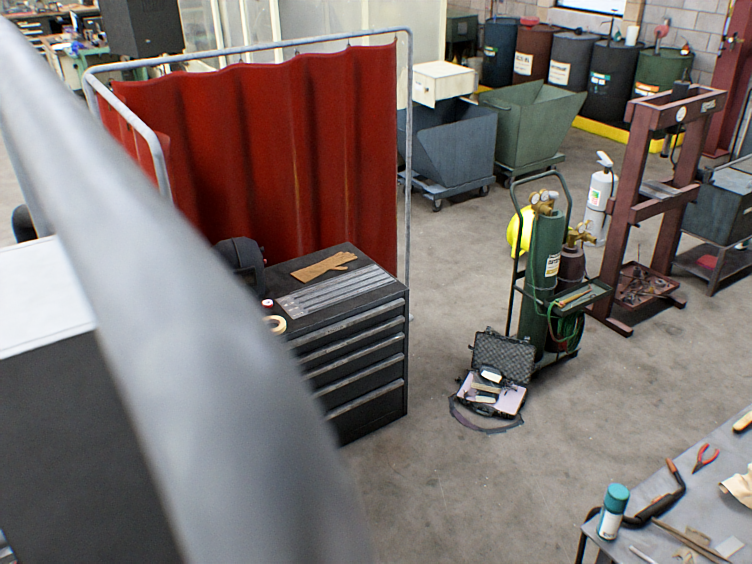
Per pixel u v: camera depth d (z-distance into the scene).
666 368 3.841
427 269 4.896
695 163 3.966
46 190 0.561
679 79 6.734
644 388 3.688
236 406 0.320
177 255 0.411
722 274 4.540
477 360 3.744
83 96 9.367
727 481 1.993
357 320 2.919
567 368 3.853
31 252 1.535
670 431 3.391
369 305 2.958
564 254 3.561
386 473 3.170
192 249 0.424
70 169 0.552
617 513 1.793
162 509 1.586
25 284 1.407
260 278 2.914
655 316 4.314
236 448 0.312
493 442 3.340
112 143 0.636
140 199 0.491
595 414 3.509
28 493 1.345
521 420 3.472
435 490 3.075
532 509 2.973
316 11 8.093
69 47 8.597
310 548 0.313
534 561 2.740
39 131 0.653
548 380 3.760
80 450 1.370
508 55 8.674
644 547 1.851
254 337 0.351
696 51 6.955
